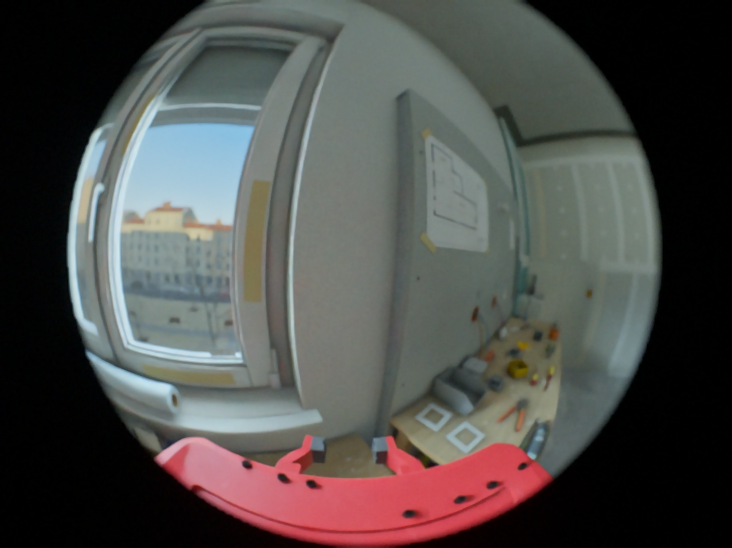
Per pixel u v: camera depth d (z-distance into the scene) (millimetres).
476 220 510
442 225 393
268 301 346
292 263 282
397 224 394
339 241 326
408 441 307
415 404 390
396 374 349
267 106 289
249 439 196
